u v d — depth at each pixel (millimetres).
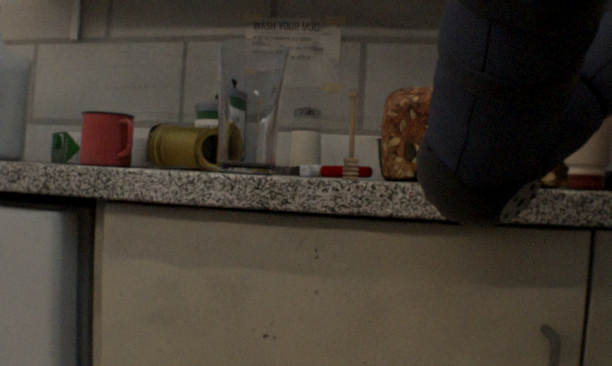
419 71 1092
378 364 518
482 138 316
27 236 572
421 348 512
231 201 525
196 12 1172
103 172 548
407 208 499
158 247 557
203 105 1007
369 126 1104
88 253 633
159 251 557
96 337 588
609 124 514
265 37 1142
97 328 588
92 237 640
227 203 526
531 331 495
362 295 522
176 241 554
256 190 522
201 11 1170
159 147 823
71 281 595
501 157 322
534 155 325
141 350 557
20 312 572
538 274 496
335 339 525
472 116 310
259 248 540
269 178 521
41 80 1230
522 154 321
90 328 637
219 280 546
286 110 1133
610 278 485
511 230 502
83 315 628
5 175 568
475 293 505
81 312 628
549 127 316
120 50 1199
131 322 560
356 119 1110
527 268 498
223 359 543
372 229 523
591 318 486
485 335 502
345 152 1090
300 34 1130
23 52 1241
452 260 510
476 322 504
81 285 629
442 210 384
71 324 595
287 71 1132
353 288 524
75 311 603
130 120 801
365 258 523
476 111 306
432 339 510
